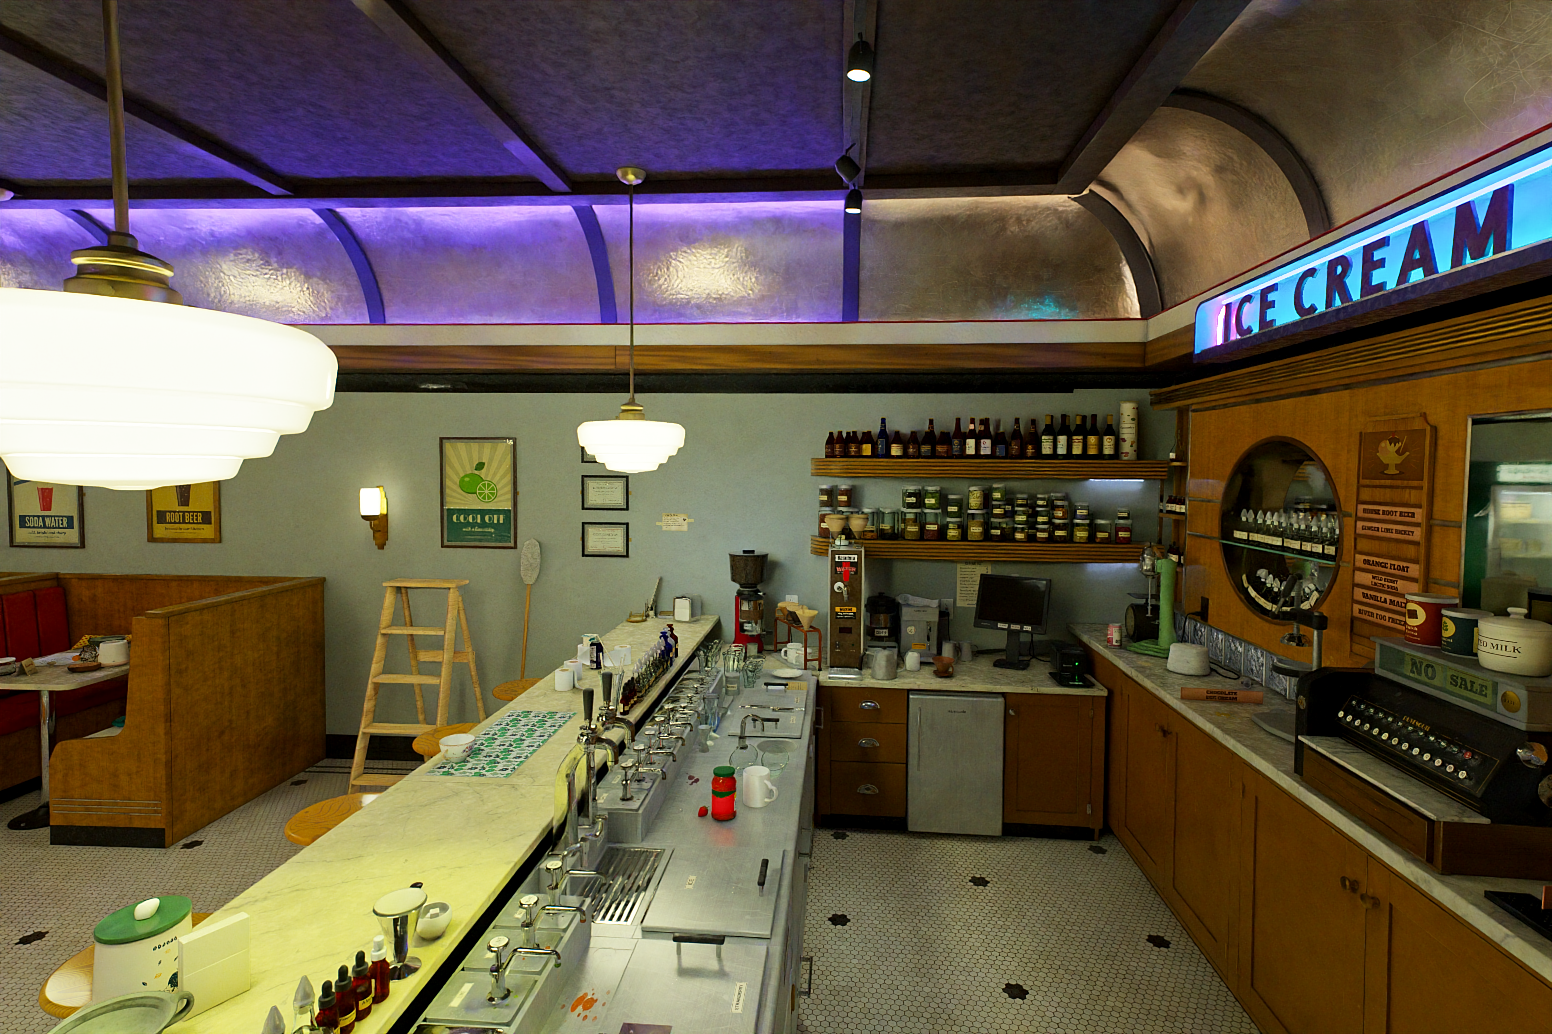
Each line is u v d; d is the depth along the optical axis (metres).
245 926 1.329
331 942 1.465
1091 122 2.890
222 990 1.306
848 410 4.487
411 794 2.104
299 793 4.356
